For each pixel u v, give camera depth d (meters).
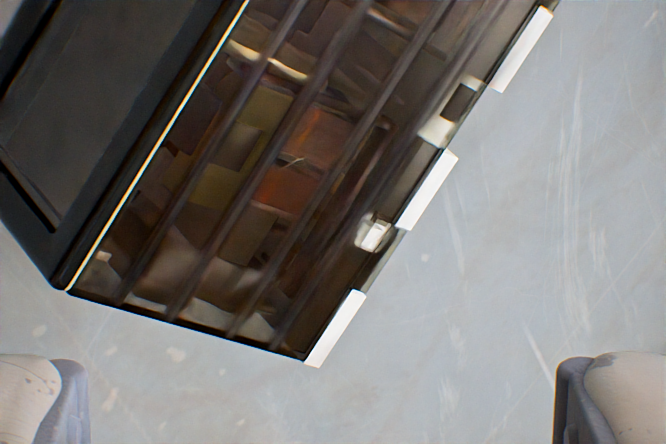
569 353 0.387
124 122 0.237
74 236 0.239
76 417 0.134
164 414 0.326
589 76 0.341
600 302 0.383
